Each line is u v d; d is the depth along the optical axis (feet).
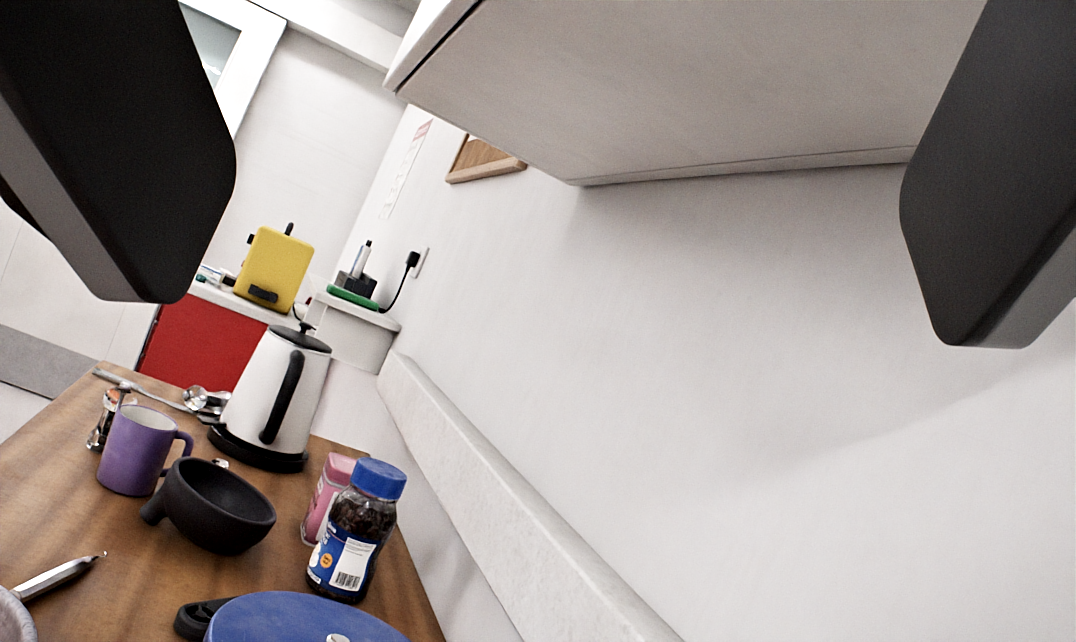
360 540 2.605
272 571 2.631
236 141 11.270
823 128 1.519
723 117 1.717
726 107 1.649
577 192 3.298
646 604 1.739
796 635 1.328
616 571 1.938
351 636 1.879
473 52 2.011
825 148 1.620
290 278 7.854
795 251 1.780
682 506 1.800
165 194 0.198
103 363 4.129
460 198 5.448
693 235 2.252
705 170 2.195
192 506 2.402
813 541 1.388
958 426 1.192
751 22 1.223
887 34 1.064
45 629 1.692
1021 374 1.116
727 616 1.512
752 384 1.742
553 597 1.863
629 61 1.629
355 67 11.747
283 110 11.453
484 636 2.461
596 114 2.114
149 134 0.187
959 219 0.192
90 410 3.316
